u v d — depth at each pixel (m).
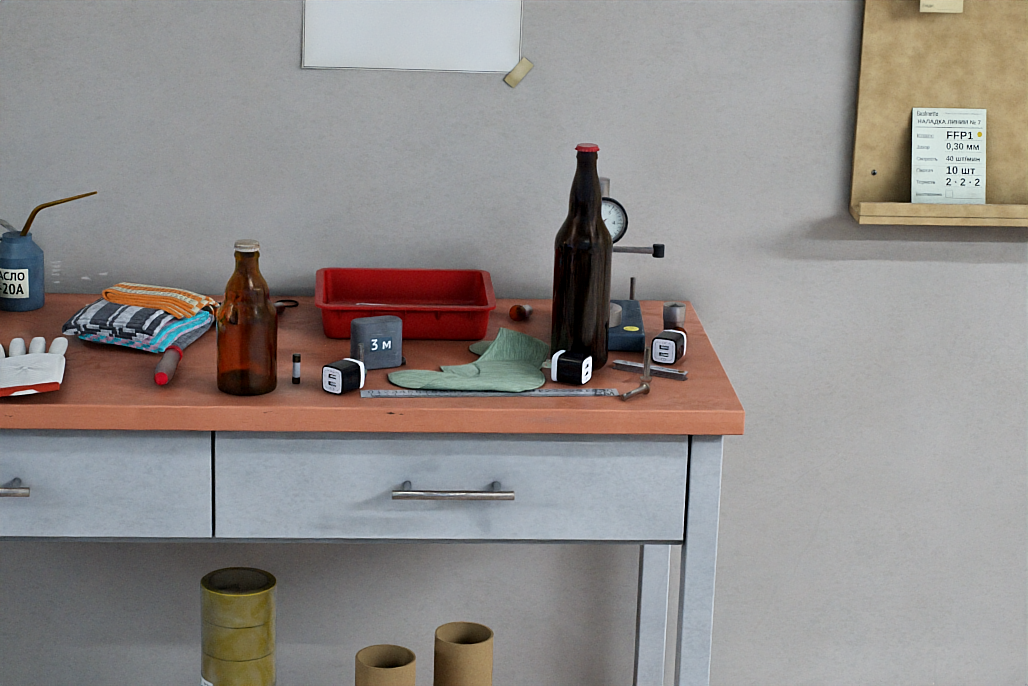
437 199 3.389
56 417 2.911
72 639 3.544
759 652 3.619
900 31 3.348
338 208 3.384
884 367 3.502
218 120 3.337
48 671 3.556
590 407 2.959
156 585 3.528
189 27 3.298
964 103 3.383
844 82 3.378
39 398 2.927
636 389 2.999
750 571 3.581
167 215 3.371
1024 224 3.375
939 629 3.627
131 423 2.919
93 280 3.391
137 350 3.129
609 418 2.956
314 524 3.003
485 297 3.260
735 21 3.343
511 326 3.288
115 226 3.371
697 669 3.092
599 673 3.612
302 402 2.944
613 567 3.565
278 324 3.263
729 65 3.360
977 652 3.642
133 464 2.966
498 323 3.300
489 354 3.119
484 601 3.567
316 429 2.936
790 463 3.536
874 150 3.394
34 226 3.364
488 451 2.990
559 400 2.982
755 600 3.594
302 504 2.994
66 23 3.286
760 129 3.389
